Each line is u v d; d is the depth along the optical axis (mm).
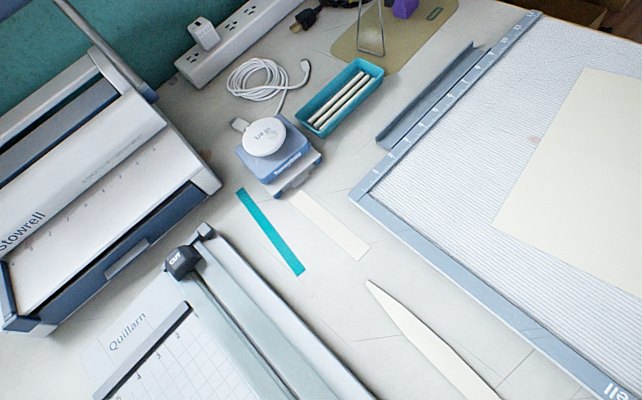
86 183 407
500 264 300
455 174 350
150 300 369
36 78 469
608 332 260
